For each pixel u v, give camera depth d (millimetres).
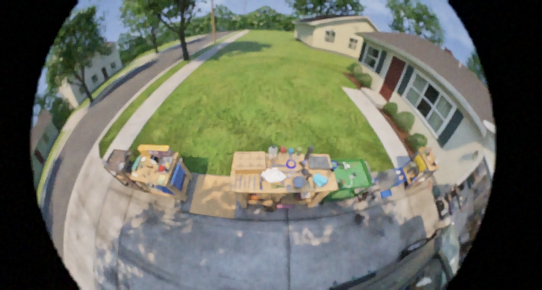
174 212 1824
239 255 1507
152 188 1739
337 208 1958
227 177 2323
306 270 1346
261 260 1472
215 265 1372
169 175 1561
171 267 1214
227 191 2153
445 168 1513
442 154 1689
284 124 3249
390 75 3844
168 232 1584
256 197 1870
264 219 1880
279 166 1588
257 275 1319
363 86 5556
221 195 2100
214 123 3214
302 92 4299
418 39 2790
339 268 1294
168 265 1223
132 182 1529
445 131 1557
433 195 1678
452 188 1083
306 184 1449
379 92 4775
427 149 1627
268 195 1858
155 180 1479
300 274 1312
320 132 3091
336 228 1736
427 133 2355
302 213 1938
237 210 1958
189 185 2176
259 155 1593
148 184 1738
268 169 1524
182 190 1935
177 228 1658
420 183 1971
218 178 2301
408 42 2794
